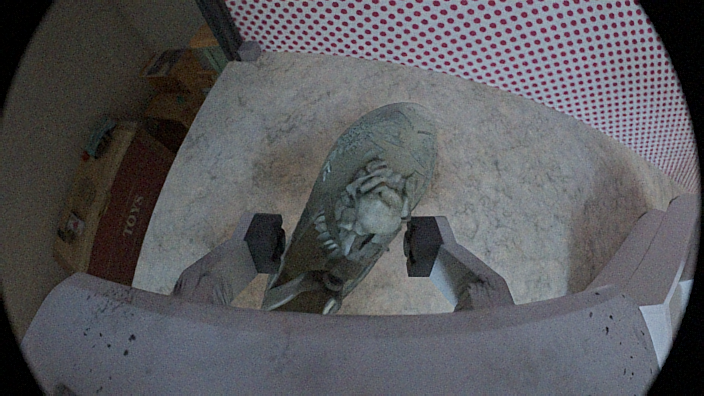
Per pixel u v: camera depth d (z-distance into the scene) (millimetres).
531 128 323
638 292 138
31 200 650
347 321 54
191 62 1223
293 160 334
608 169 292
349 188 81
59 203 855
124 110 1205
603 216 272
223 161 343
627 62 173
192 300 57
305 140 341
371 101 353
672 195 255
